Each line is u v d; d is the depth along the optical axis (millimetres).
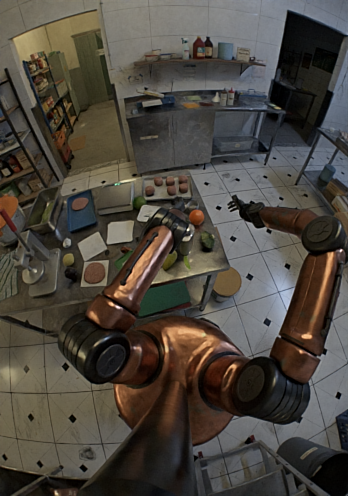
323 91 3004
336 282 292
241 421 1183
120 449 75
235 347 480
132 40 1384
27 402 1199
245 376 311
